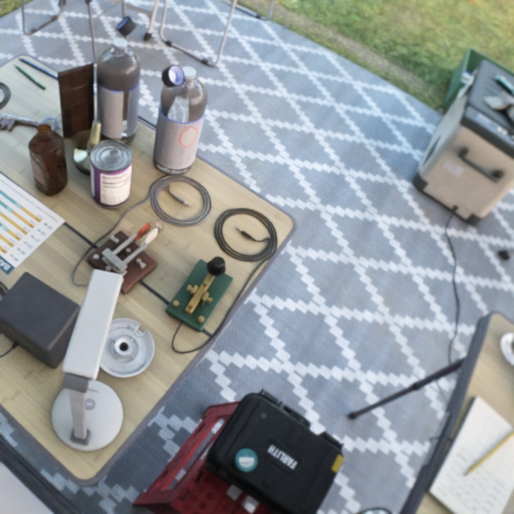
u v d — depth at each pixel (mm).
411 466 1209
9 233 817
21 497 463
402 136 2001
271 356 1410
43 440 627
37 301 638
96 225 833
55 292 647
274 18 2513
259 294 1528
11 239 810
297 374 1378
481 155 1510
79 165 884
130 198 869
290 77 2190
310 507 744
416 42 2486
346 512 1144
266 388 1352
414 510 568
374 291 1543
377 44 2445
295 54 2308
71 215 843
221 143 1912
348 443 1257
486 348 711
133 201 865
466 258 1632
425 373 1373
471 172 1582
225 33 2038
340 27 2515
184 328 729
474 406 643
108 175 773
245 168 1840
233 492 1185
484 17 2834
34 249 800
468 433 619
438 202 1785
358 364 1395
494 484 569
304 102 2089
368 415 1303
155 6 2192
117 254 781
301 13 2571
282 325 1467
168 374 687
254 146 1911
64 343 649
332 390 1349
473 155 1535
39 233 819
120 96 827
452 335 1448
